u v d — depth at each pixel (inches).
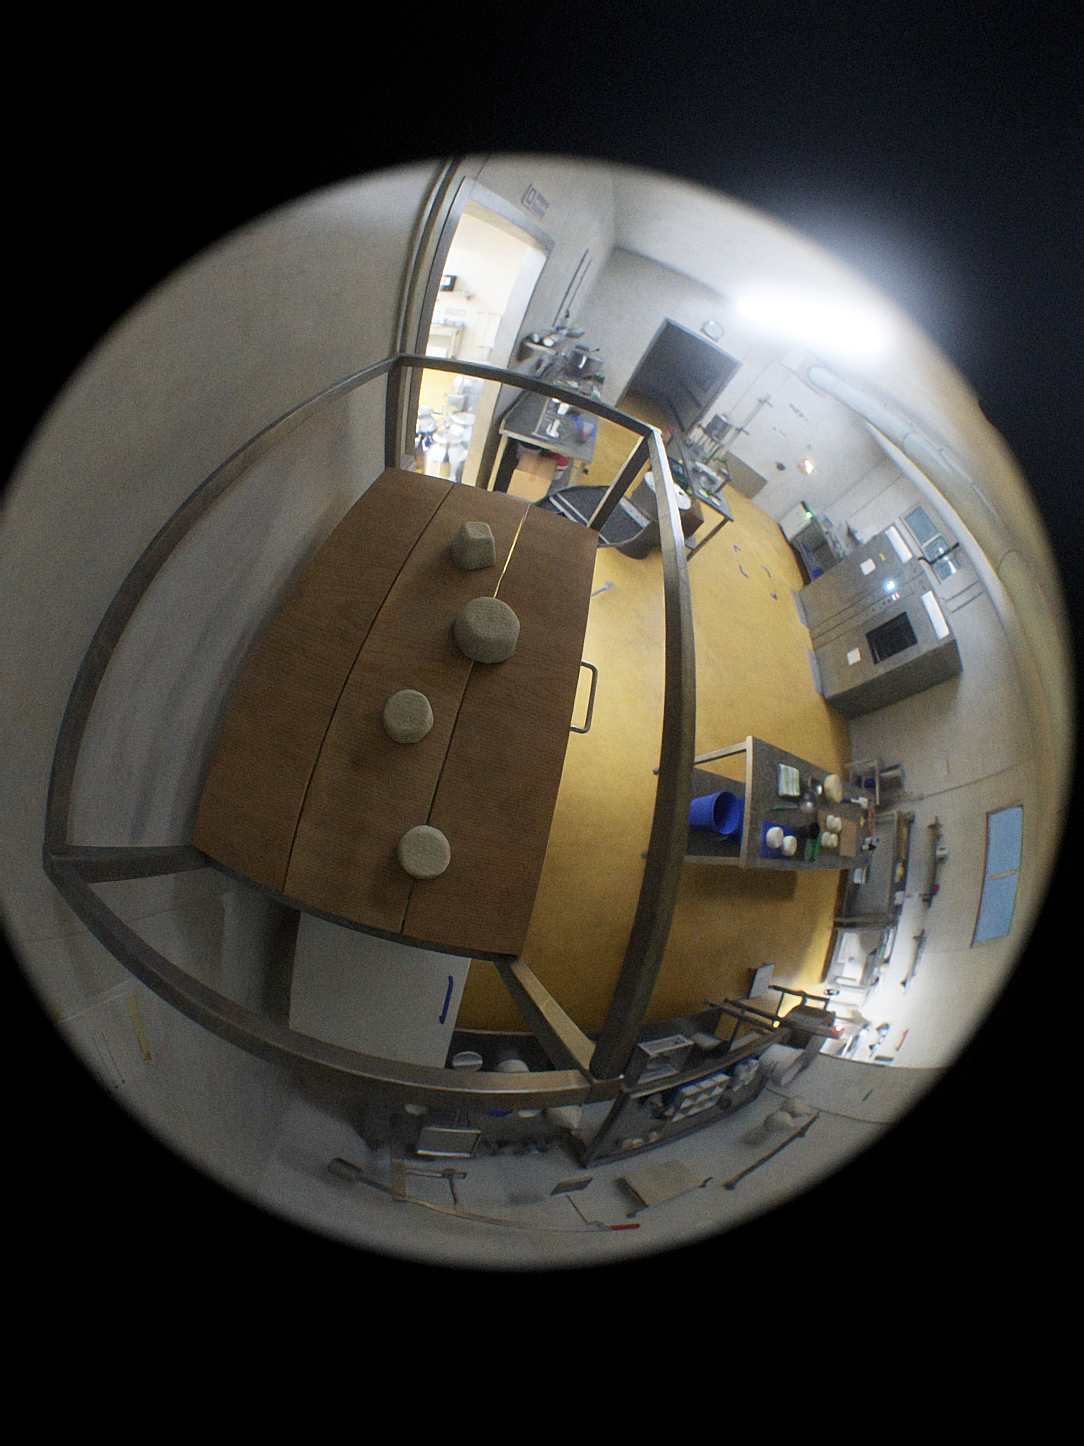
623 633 99.01
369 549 20.47
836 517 148.26
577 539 25.78
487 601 18.94
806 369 56.53
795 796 54.96
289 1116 17.72
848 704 123.35
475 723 18.88
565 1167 20.13
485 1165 20.27
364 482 26.31
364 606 19.16
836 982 74.54
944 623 55.17
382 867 15.27
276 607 21.28
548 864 72.99
